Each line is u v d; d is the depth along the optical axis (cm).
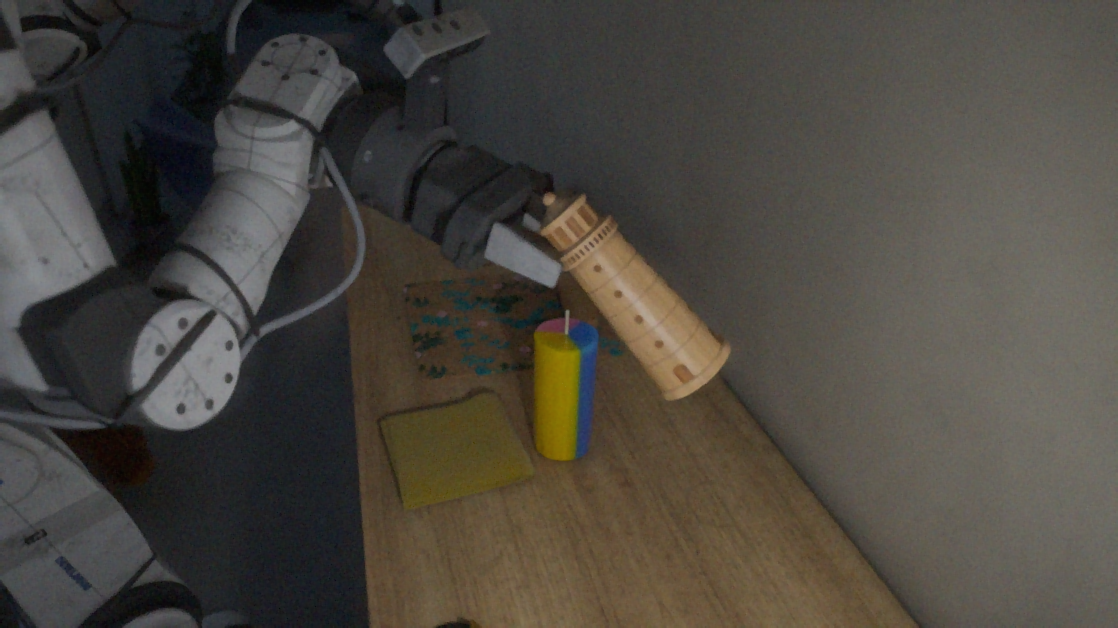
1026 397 52.9
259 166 53.4
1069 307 48.8
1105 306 46.4
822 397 77.3
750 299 89.5
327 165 56.3
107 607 73.1
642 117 115.6
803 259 77.7
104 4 81.8
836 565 71.7
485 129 250.1
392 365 99.2
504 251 55.0
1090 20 45.2
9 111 35.5
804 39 73.1
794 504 78.6
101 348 39.3
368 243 131.8
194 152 258.4
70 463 64.4
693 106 98.2
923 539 65.0
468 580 69.2
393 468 81.2
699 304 103.6
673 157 106.2
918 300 62.1
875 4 62.9
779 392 85.6
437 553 71.9
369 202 57.3
